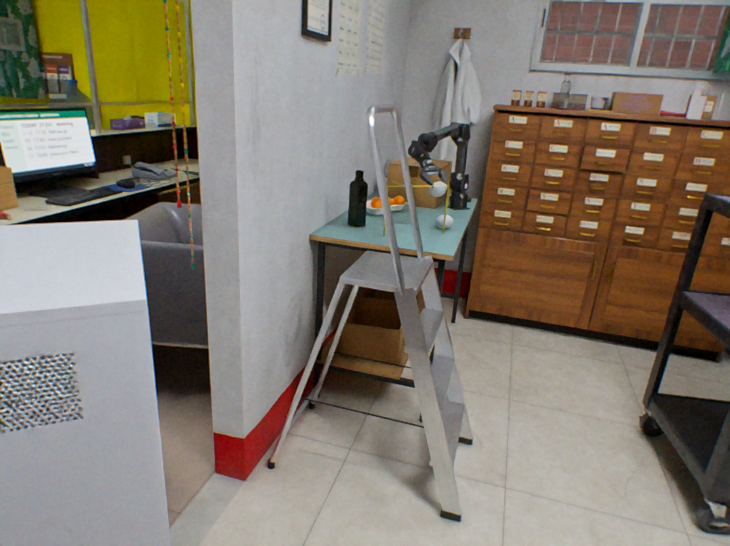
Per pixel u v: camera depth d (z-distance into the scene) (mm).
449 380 1801
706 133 2544
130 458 1104
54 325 946
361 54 2314
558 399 2432
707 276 2734
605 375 2673
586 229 2853
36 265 1125
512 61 3008
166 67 3652
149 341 1031
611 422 2284
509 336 3035
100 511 1119
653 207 2721
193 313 2059
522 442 2113
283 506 1717
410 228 2213
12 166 2254
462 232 2204
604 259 2871
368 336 2235
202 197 1483
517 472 1942
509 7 2923
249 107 1436
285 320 1939
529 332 3103
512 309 3106
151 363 1049
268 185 1625
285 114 1663
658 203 2708
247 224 1532
